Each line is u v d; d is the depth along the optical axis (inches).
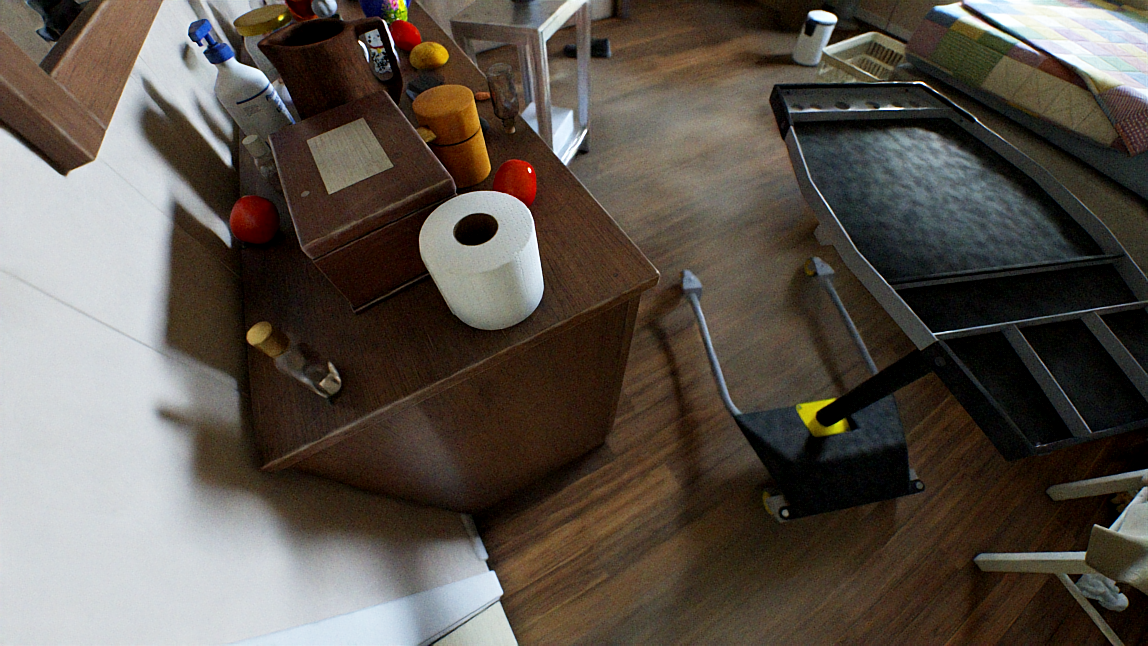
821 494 36.83
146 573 8.31
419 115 17.66
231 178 22.98
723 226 62.52
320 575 14.51
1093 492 34.66
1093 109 43.60
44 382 7.99
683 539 39.08
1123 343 18.85
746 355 50.18
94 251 10.93
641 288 17.69
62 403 8.21
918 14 96.26
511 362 17.88
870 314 52.91
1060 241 23.05
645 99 83.66
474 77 27.94
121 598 7.50
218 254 18.11
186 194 17.38
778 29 104.11
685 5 113.92
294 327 16.61
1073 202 24.11
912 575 35.99
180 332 13.35
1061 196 24.80
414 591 21.25
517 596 36.71
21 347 7.78
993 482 40.24
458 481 28.25
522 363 18.52
